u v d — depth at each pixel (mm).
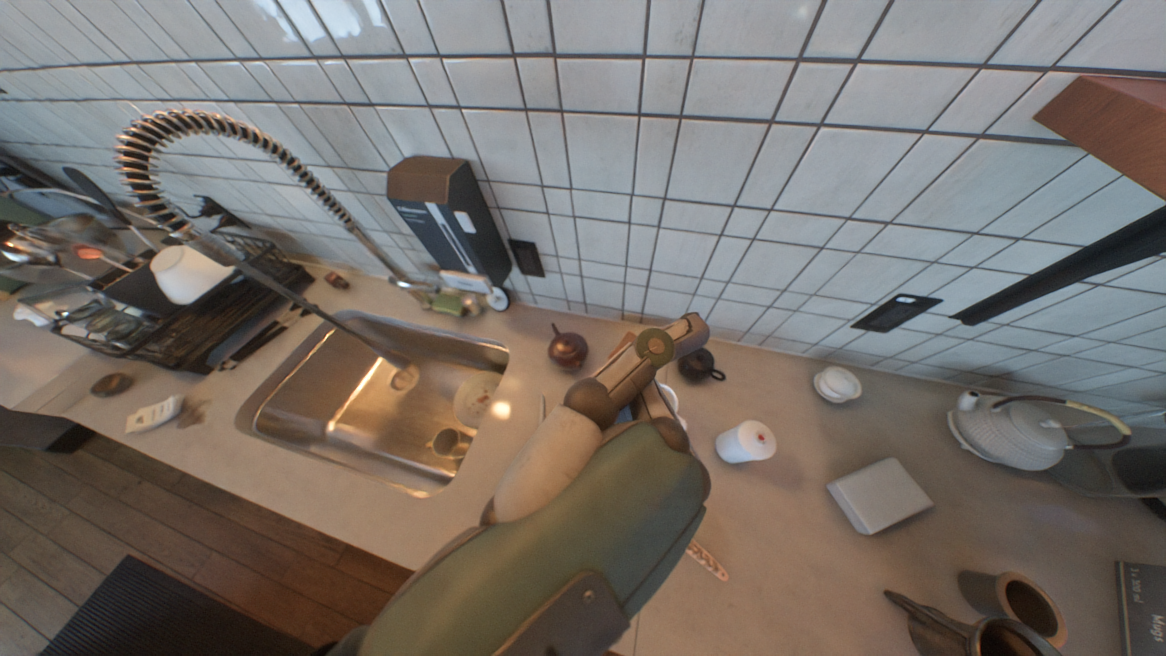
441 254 536
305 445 676
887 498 473
